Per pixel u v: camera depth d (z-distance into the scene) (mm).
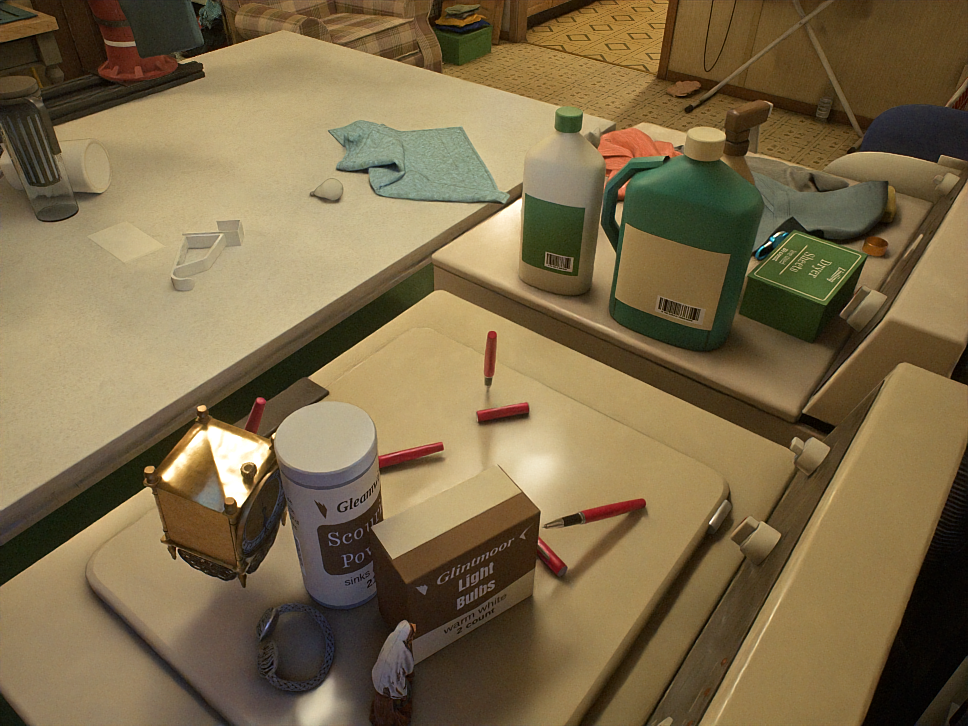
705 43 4171
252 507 584
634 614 670
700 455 848
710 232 885
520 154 1838
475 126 1968
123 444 1096
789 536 611
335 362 966
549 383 940
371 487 592
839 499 588
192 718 614
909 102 3737
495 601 649
